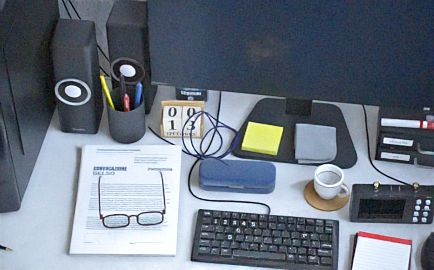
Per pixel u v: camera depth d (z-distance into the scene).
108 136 2.284
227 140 2.275
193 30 2.110
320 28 2.059
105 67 2.609
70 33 2.129
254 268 2.030
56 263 2.039
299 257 2.025
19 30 1.984
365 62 2.106
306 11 2.033
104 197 2.140
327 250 2.037
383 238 2.056
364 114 2.331
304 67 2.139
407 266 2.007
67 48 2.105
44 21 2.151
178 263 2.039
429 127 2.156
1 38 1.891
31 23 2.059
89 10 2.480
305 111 2.294
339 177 2.140
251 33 2.094
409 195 2.045
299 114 2.303
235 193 2.167
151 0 2.069
